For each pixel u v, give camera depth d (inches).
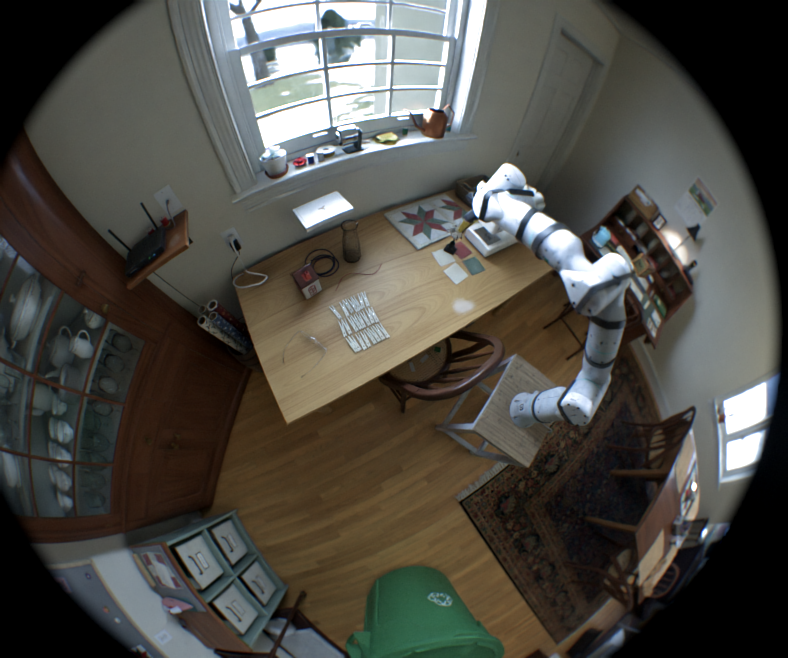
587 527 42.55
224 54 12.21
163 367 33.00
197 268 36.38
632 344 66.89
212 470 50.22
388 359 36.15
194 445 43.04
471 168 49.52
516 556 42.65
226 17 7.37
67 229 10.91
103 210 16.56
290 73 19.49
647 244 46.02
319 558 45.00
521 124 39.61
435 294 40.45
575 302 17.24
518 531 46.29
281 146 29.57
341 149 33.50
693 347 36.07
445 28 17.83
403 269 42.31
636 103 19.48
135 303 25.08
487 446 57.37
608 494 46.25
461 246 44.72
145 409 28.96
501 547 44.70
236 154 24.14
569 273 16.86
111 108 7.40
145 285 28.11
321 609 36.83
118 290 21.47
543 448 55.89
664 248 36.05
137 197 19.50
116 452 21.37
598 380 20.94
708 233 19.13
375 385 64.09
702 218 19.47
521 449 33.52
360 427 59.83
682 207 26.05
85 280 15.55
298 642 23.50
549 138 51.98
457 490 53.01
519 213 20.60
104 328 20.04
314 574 42.60
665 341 49.90
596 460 52.28
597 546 37.72
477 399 62.47
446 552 45.67
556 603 29.31
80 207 13.11
